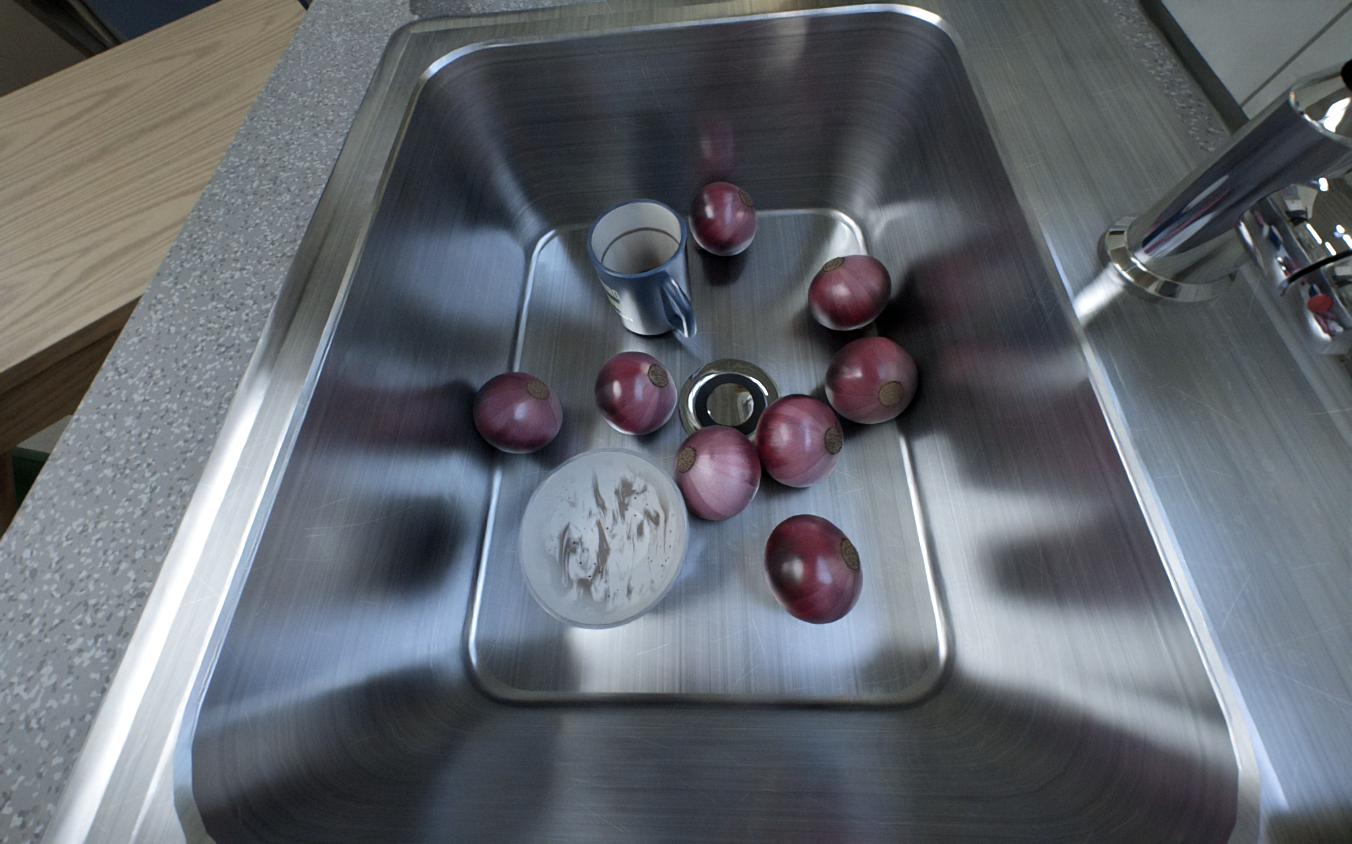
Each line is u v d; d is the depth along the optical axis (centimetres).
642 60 33.8
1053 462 21.4
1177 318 19.9
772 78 34.9
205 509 19.8
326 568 22.4
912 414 35.0
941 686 28.7
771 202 45.4
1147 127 24.5
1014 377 23.9
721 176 42.7
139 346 24.2
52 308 46.3
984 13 29.5
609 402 32.9
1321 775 13.6
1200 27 26.3
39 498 21.0
